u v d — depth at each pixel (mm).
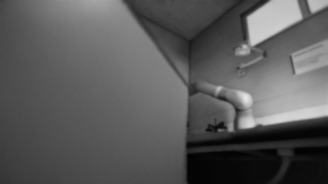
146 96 445
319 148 1002
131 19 416
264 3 2051
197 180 2110
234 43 2212
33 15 217
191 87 1941
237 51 1632
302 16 1654
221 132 1143
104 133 304
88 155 270
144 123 424
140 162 394
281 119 1505
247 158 1563
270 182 944
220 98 1698
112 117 326
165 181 495
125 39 386
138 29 440
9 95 187
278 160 1450
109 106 322
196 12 2547
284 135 836
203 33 2832
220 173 1873
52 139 224
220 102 2141
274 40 1770
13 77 192
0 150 176
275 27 1865
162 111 520
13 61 194
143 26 465
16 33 199
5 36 189
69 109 249
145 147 418
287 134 840
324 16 1456
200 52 2760
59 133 233
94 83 295
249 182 1597
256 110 1728
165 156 510
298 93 1461
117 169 325
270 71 1716
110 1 353
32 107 206
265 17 2003
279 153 901
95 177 278
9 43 192
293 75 1530
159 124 495
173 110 598
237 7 2342
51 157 220
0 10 187
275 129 873
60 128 234
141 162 397
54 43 238
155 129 471
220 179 1853
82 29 283
